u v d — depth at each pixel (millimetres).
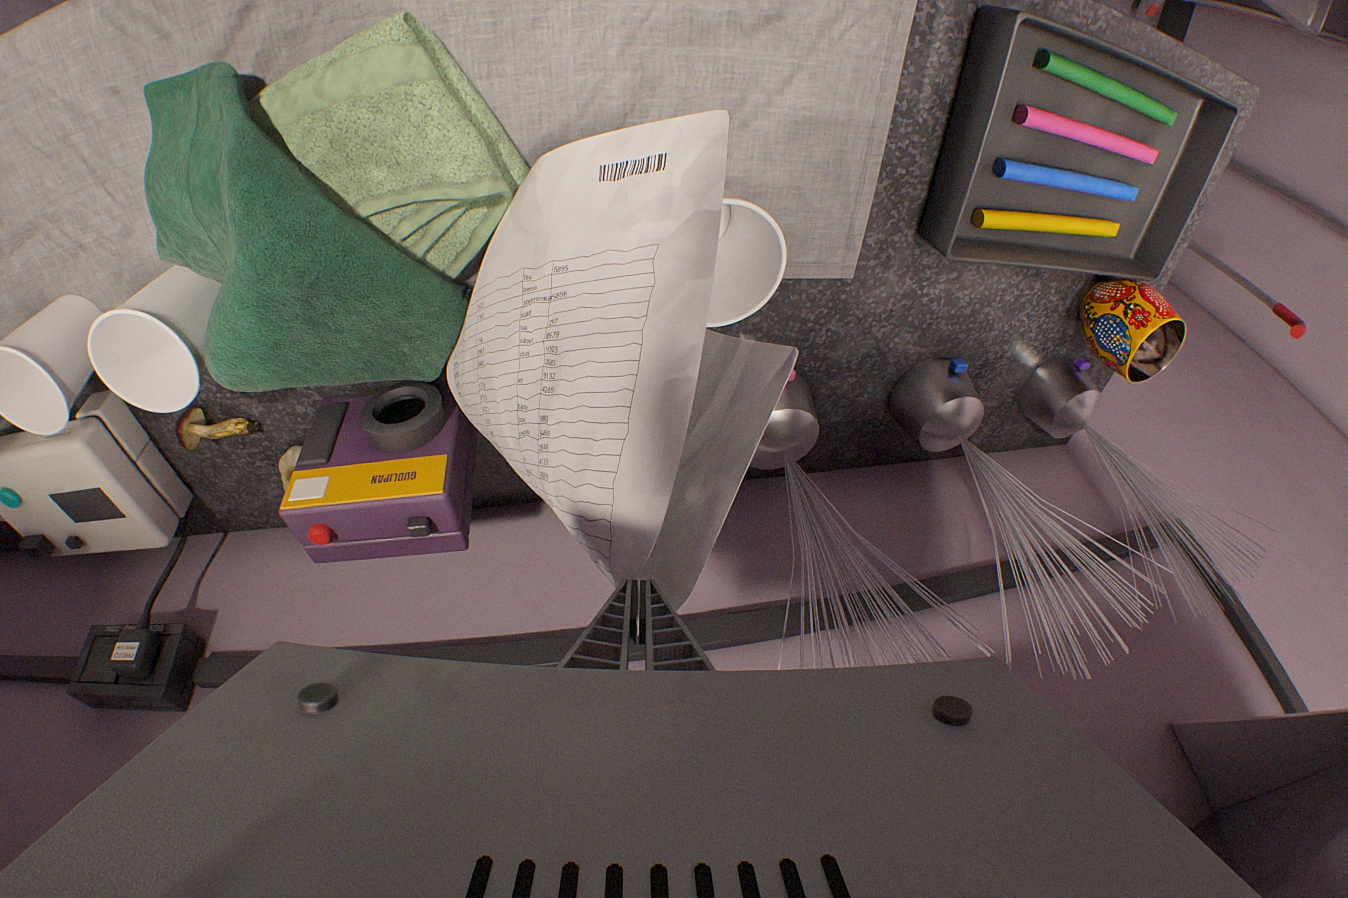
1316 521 510
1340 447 640
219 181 211
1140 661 395
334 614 423
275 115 216
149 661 331
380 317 285
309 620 417
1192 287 1006
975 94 265
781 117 288
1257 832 189
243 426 374
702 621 420
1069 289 414
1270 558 469
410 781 56
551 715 72
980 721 69
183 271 267
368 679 76
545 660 394
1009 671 81
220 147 207
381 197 258
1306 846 132
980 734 66
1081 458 581
